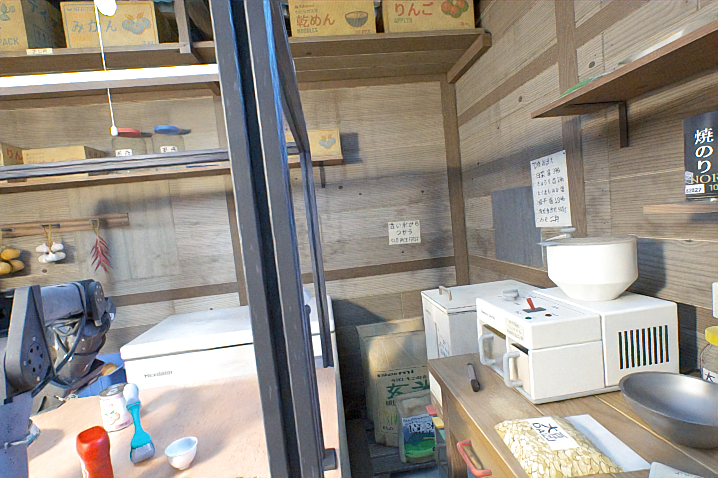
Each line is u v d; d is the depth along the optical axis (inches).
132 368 56.80
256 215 10.32
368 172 82.75
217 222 79.66
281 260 10.43
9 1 56.76
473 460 32.73
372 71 77.19
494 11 63.45
